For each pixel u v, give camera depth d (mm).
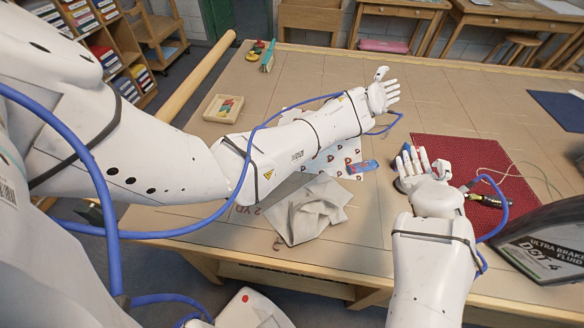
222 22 3402
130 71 2115
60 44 152
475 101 1103
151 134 209
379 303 1115
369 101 521
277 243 625
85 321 81
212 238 628
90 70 153
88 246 1456
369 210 700
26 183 89
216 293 1309
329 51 1405
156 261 1411
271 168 338
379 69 634
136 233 173
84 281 89
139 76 2248
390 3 2180
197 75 1050
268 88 1118
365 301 1041
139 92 2276
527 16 2050
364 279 573
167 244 614
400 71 1271
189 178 245
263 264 599
